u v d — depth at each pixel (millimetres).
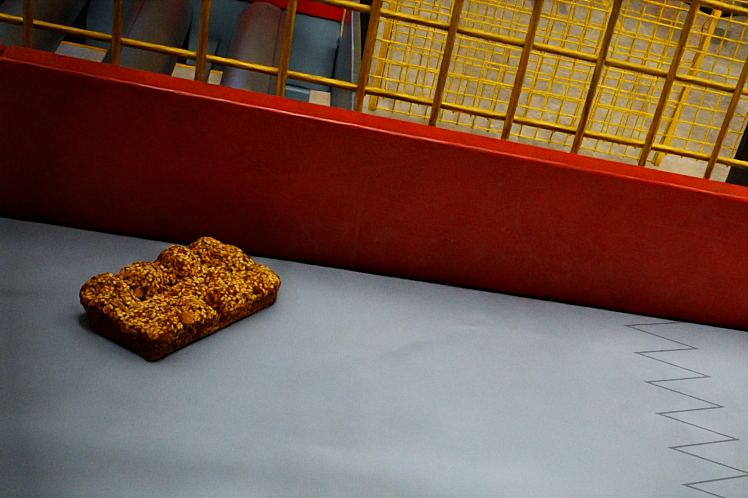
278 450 516
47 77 581
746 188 702
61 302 565
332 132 622
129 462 484
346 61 1388
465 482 533
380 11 667
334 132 622
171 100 598
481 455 553
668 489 571
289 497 493
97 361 534
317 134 621
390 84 3469
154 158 615
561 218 675
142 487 474
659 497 564
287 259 663
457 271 684
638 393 639
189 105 601
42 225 618
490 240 676
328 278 652
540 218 672
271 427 528
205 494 480
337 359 588
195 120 606
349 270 674
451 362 614
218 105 603
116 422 503
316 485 504
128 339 545
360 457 528
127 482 474
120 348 547
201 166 621
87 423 497
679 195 678
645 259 700
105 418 503
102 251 613
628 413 619
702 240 699
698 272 712
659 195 676
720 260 709
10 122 591
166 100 597
